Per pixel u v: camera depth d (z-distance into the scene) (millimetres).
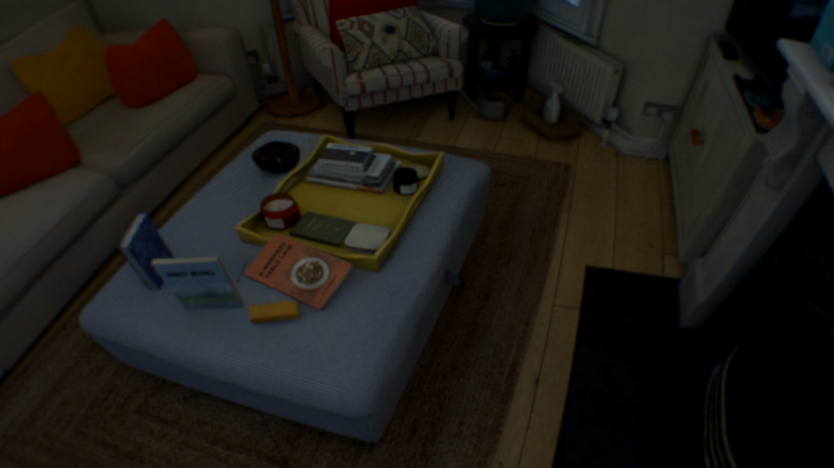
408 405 1547
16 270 1509
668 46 2081
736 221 1483
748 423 1429
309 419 1265
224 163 2522
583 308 1830
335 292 1298
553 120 2749
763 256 1376
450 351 1700
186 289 1209
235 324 1247
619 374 1610
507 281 1932
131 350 1287
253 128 2782
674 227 2156
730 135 1599
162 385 1582
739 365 1495
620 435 1441
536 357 1682
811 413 1230
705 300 1596
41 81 1981
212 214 1564
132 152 1983
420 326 1377
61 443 1389
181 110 2218
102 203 1852
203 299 1250
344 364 1164
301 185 1657
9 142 1645
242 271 1382
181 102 2252
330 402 1113
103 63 2227
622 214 2223
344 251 1433
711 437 1251
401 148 1822
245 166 1755
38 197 1732
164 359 1225
